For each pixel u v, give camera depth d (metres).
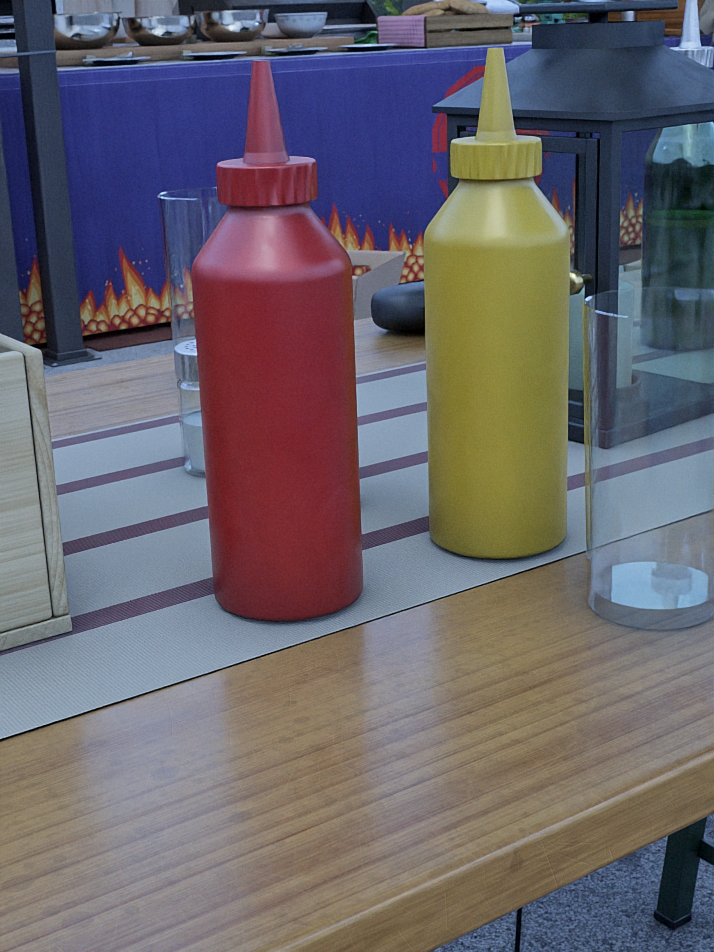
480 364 0.651
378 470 0.819
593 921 1.673
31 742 0.529
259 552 0.609
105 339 4.778
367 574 0.672
